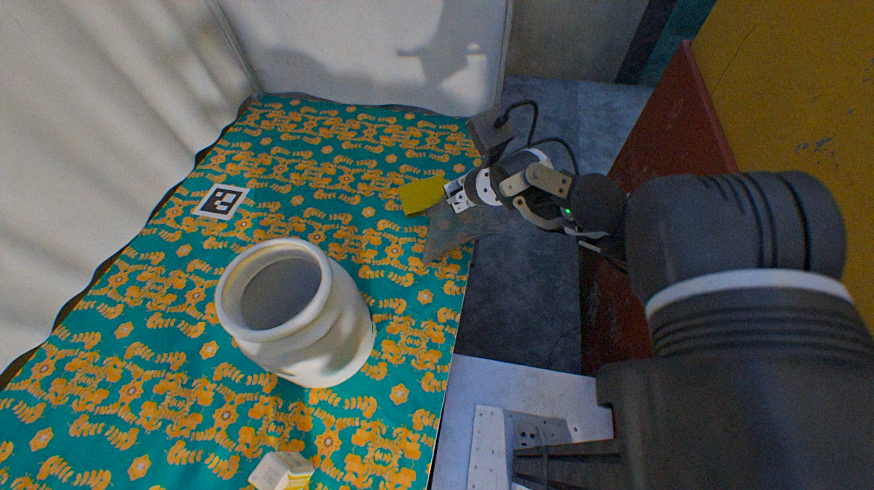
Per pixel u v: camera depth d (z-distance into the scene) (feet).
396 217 2.477
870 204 1.375
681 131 2.779
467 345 4.472
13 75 1.746
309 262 1.768
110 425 1.756
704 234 0.655
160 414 1.779
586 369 4.095
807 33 1.801
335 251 2.322
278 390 1.833
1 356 1.897
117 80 2.187
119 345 1.988
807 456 0.363
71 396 1.837
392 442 1.689
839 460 0.359
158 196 2.591
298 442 1.696
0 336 1.834
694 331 0.600
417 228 2.418
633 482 0.633
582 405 2.659
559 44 7.247
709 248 0.650
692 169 2.538
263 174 2.747
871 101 1.433
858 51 1.520
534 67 7.757
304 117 3.150
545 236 5.413
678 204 0.691
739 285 0.582
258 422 1.749
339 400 1.800
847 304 0.546
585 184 1.184
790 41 1.903
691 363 0.525
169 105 2.574
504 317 4.676
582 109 7.204
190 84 2.702
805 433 0.374
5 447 1.711
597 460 1.098
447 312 2.062
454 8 2.378
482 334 4.550
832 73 1.626
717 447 0.444
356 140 2.958
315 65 3.014
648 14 6.496
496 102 2.835
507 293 4.875
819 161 1.620
